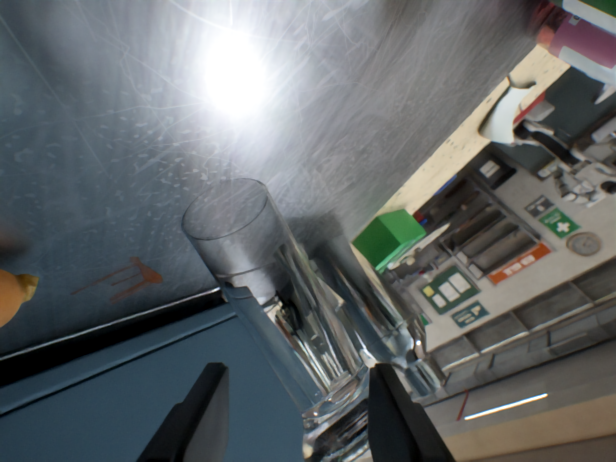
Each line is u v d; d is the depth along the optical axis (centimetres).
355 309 34.1
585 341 336.1
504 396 361.9
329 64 14.3
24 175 10.2
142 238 16.4
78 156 10.7
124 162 12.0
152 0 8.4
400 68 17.8
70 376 19.5
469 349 473.8
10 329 16.1
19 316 15.7
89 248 14.7
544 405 254.9
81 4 7.7
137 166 12.5
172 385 22.3
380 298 33.5
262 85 13.0
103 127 10.4
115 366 21.4
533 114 288.1
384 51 15.8
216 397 8.2
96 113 9.9
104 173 11.9
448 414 414.7
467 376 437.7
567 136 322.8
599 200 344.8
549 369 350.3
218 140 14.0
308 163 20.4
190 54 10.2
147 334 23.8
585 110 310.4
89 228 13.7
